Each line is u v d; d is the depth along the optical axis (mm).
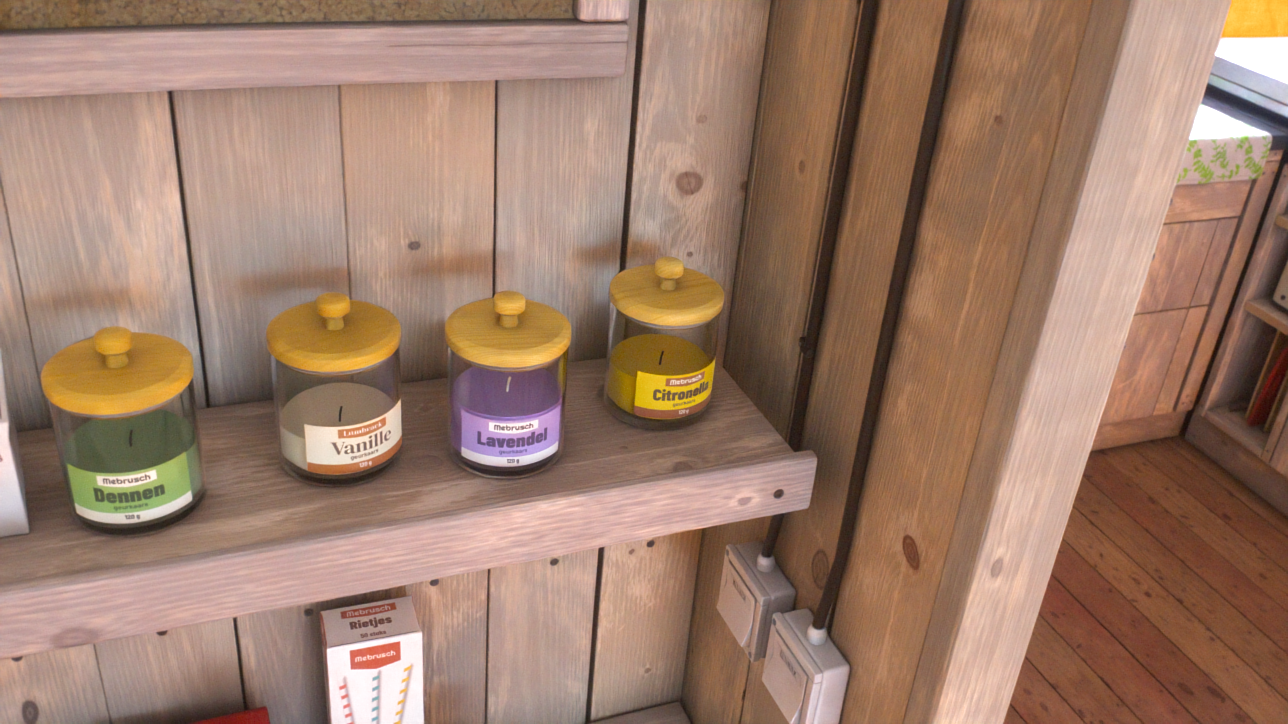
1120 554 2900
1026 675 2508
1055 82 562
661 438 802
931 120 642
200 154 711
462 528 688
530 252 828
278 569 653
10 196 681
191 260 768
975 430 652
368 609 900
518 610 993
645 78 796
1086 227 563
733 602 909
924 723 732
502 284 832
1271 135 2862
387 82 710
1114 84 526
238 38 665
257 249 753
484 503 724
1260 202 2979
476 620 981
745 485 758
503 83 760
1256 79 2987
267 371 797
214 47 663
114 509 656
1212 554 2931
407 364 836
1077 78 545
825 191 770
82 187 694
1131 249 582
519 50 730
